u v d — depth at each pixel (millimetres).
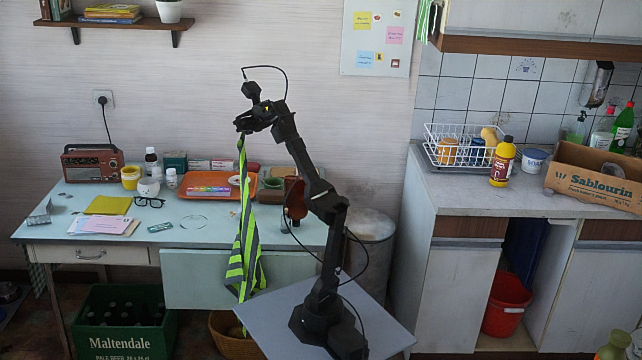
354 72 2293
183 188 2242
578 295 2199
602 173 1971
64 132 2387
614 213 1982
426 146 2435
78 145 2192
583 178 2014
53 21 2001
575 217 1984
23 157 2438
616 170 2089
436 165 2200
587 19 1908
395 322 1664
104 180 2259
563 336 2310
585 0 1875
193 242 1909
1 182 2496
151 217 2043
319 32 2214
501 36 1944
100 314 2478
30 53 2211
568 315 2251
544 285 2320
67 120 2360
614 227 2039
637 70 2338
